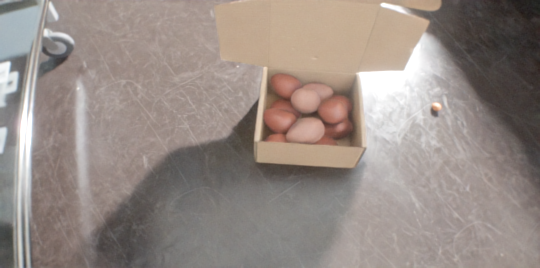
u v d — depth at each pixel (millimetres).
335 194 753
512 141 835
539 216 721
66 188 746
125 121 848
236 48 754
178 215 721
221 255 677
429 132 845
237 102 884
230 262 670
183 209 728
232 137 828
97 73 935
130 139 820
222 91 903
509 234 699
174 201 738
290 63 792
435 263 669
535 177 777
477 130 851
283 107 804
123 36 1019
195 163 789
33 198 729
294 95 763
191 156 798
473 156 809
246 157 800
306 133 720
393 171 785
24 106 604
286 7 647
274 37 722
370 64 772
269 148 728
